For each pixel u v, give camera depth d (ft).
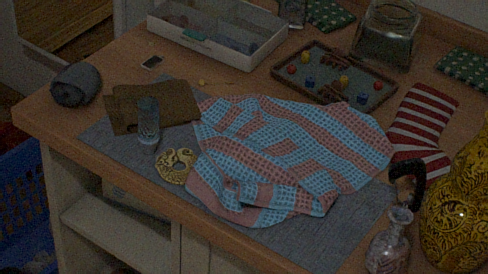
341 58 4.543
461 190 3.208
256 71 4.528
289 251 3.543
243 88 4.403
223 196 3.597
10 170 6.804
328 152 4.035
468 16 4.822
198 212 3.687
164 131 4.086
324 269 3.479
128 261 4.598
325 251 3.557
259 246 3.558
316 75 4.507
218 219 3.663
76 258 5.184
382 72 4.605
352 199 3.812
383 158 4.001
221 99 4.206
